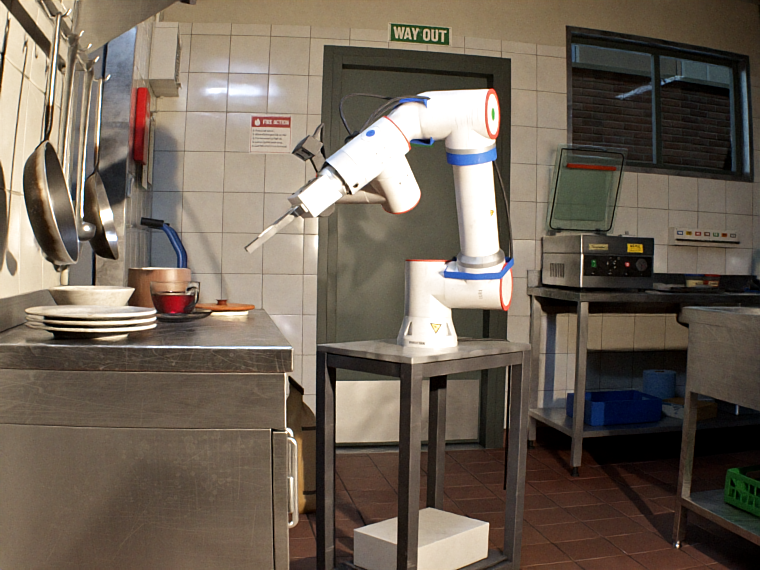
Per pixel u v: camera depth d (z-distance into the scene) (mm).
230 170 4122
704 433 4772
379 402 4458
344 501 3437
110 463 1060
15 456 1031
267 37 4123
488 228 1971
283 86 4155
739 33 4710
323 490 2061
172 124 4046
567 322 4540
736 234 4657
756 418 4105
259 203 4161
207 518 1092
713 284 4546
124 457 1064
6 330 1187
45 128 1085
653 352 4664
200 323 1426
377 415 4459
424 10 4288
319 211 1438
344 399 4417
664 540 2909
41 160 1031
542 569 2662
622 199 4576
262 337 1218
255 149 4140
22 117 1290
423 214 4460
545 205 4480
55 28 1076
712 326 2623
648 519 3176
